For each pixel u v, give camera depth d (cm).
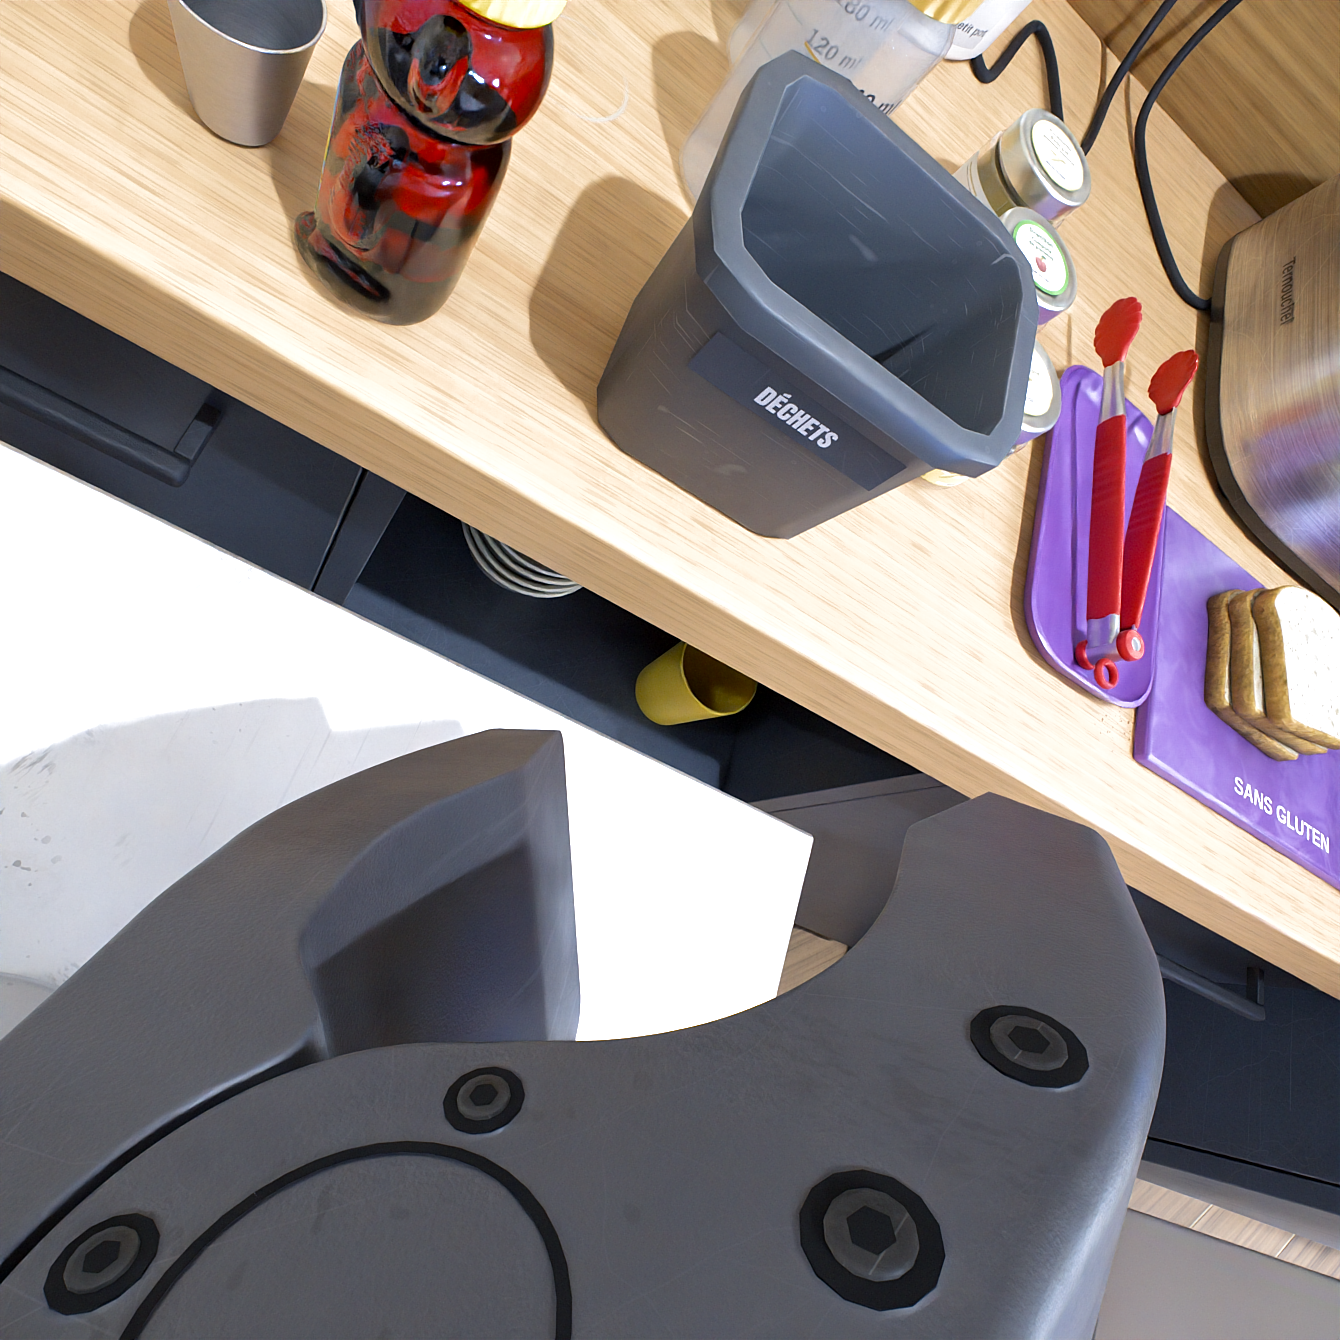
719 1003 29.1
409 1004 10.1
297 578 51.4
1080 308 53.4
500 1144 5.6
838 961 7.2
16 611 21.7
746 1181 5.3
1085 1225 5.1
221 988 7.0
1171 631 48.9
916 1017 6.6
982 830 10.3
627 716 67.0
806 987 6.9
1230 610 50.0
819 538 38.2
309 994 6.9
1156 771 46.4
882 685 38.2
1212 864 47.8
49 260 27.3
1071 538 47.1
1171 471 54.6
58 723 21.7
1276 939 51.5
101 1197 5.3
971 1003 6.8
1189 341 59.6
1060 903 8.5
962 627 41.6
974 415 29.6
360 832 9.3
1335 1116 65.6
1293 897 51.1
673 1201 5.2
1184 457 55.8
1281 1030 71.0
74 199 26.1
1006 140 42.7
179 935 7.6
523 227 34.0
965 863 9.2
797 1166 5.4
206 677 23.6
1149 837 45.4
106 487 47.5
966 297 32.5
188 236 27.6
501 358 32.3
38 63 26.5
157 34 28.5
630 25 39.4
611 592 36.5
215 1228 5.1
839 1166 5.4
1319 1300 98.5
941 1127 5.6
